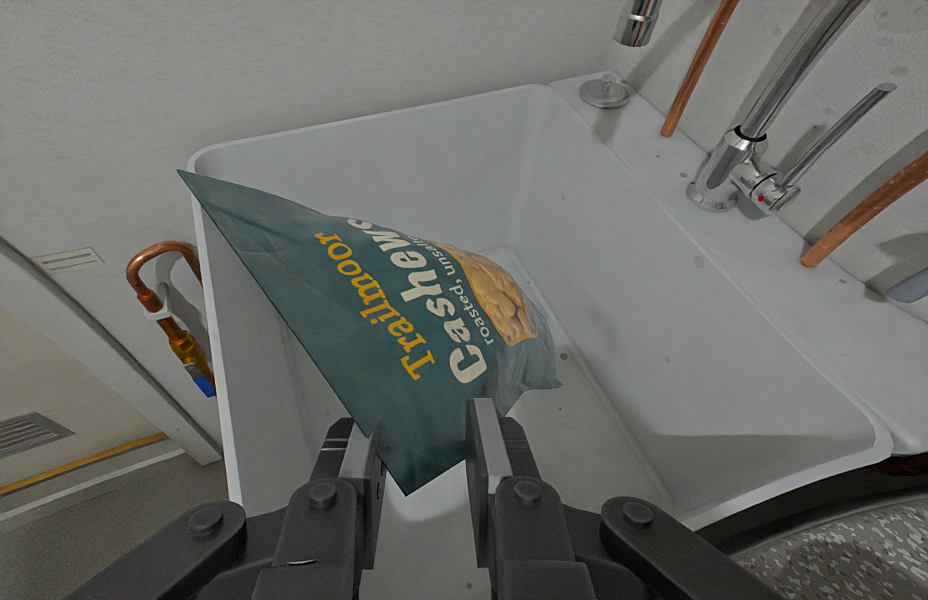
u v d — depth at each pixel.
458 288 0.186
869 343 0.449
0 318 0.826
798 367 0.445
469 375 0.158
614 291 0.662
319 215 0.183
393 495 0.651
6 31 0.486
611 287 0.666
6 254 0.621
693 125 0.626
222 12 0.514
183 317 0.825
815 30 0.420
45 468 1.178
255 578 0.083
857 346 0.447
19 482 1.185
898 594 0.304
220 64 0.550
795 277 0.493
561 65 0.722
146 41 0.512
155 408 0.955
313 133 0.618
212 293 0.458
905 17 0.440
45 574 1.084
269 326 0.701
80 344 0.761
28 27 0.486
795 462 0.461
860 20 0.459
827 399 0.431
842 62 0.471
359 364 0.131
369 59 0.607
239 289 0.581
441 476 0.668
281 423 0.567
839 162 0.487
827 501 0.613
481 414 0.123
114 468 1.194
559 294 0.798
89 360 0.794
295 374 0.751
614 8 0.683
